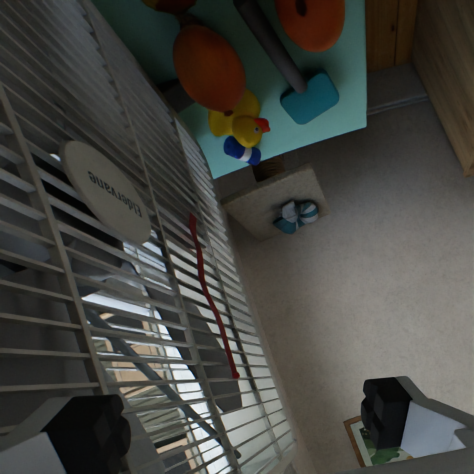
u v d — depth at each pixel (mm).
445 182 1167
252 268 1119
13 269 170
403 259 1151
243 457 432
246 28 333
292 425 452
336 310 1133
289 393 1118
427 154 1165
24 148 144
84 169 176
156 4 281
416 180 1160
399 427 97
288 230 916
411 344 1146
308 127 516
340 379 1129
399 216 1153
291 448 421
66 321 166
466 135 1011
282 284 1124
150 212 246
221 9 310
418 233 1156
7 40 164
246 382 445
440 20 869
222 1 305
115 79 255
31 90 163
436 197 1163
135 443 208
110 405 70
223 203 738
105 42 271
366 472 53
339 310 1134
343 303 1135
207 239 362
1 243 163
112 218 188
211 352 349
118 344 266
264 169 824
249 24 314
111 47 276
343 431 1126
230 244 452
